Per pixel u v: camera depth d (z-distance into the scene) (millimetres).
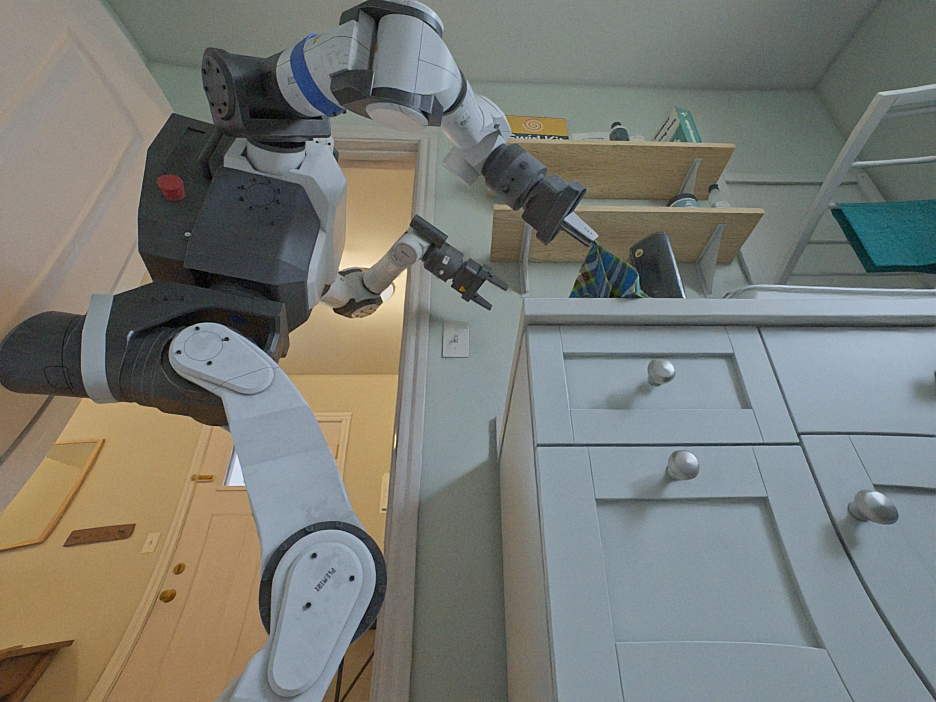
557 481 569
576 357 668
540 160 1558
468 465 1180
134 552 3273
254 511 627
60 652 3049
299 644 530
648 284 826
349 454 3677
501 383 1301
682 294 785
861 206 1248
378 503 3501
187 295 742
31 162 1206
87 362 673
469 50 1924
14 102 1209
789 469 592
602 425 609
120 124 1448
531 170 828
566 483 568
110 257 1379
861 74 1904
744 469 589
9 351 663
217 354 684
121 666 2998
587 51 1941
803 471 591
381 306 3270
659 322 692
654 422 615
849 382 660
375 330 3504
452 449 1198
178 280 799
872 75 1862
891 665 501
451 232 1580
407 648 966
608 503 567
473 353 1345
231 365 681
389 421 3830
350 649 3036
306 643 532
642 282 837
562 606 502
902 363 681
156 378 683
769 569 539
